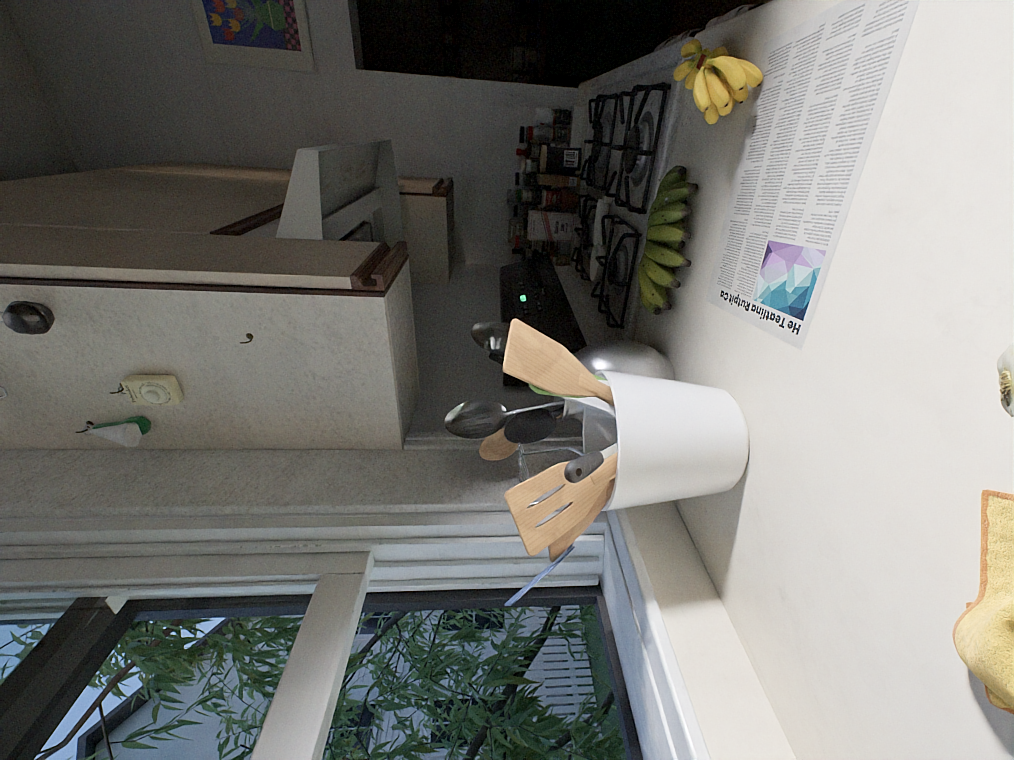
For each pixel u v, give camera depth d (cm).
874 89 34.6
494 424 70.7
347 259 68.4
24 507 61.4
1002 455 25.7
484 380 103.2
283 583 62.4
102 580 59.8
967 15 27.9
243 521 64.0
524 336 43.9
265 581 62.5
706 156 61.7
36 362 63.9
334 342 65.8
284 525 63.9
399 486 69.5
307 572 62.7
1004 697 23.1
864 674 34.8
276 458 73.2
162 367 65.8
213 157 159.7
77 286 58.5
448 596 72.0
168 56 143.6
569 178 147.8
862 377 35.4
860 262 35.7
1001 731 25.5
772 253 46.9
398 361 73.4
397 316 72.1
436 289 155.6
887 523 33.0
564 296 121.2
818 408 40.0
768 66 48.0
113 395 67.7
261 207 98.5
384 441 76.5
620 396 48.4
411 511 67.1
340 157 98.1
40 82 144.7
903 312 32.0
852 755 35.8
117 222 78.7
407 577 71.9
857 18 36.4
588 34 292.1
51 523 61.6
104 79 145.5
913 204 31.3
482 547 67.5
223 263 62.7
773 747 42.7
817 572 39.9
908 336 31.5
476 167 168.0
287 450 75.1
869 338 34.8
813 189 41.0
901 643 31.7
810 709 40.5
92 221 78.2
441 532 66.7
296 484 68.5
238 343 64.7
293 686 50.2
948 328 28.8
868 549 34.6
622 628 62.3
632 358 68.7
